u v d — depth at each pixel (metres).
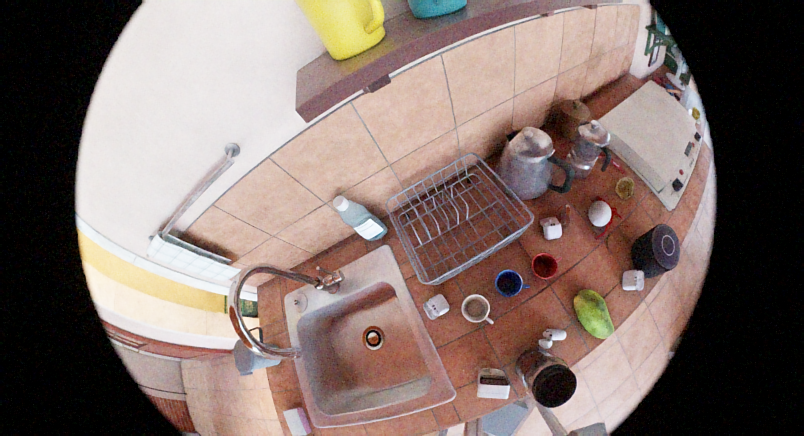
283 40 0.246
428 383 0.443
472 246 0.515
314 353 0.572
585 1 0.167
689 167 0.291
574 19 0.338
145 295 0.734
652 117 0.402
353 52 0.203
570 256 0.422
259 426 1.042
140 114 0.192
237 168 0.366
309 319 0.630
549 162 0.451
